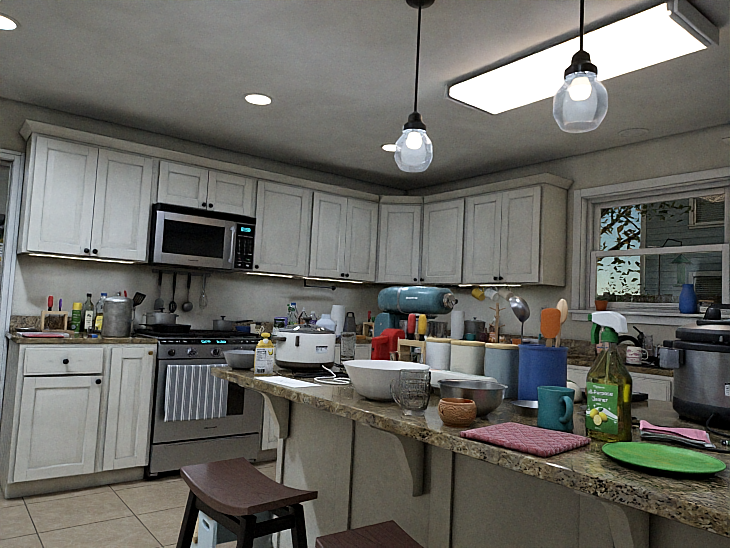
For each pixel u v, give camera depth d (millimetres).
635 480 881
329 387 1747
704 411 1387
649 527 1118
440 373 1679
